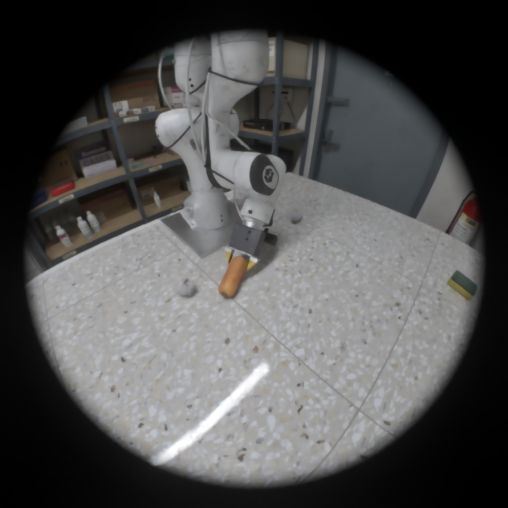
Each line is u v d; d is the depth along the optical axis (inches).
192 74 16.76
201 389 14.70
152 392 14.31
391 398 13.82
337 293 21.71
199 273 23.80
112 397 13.71
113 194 58.92
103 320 18.79
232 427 12.84
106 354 16.27
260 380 15.29
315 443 12.00
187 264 24.92
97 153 49.93
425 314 19.42
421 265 25.01
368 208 36.31
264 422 13.10
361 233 30.21
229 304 20.59
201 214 28.22
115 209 61.57
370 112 47.95
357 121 51.55
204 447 11.81
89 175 51.14
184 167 80.45
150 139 65.79
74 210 57.67
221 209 28.87
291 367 16.03
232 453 11.61
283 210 35.15
